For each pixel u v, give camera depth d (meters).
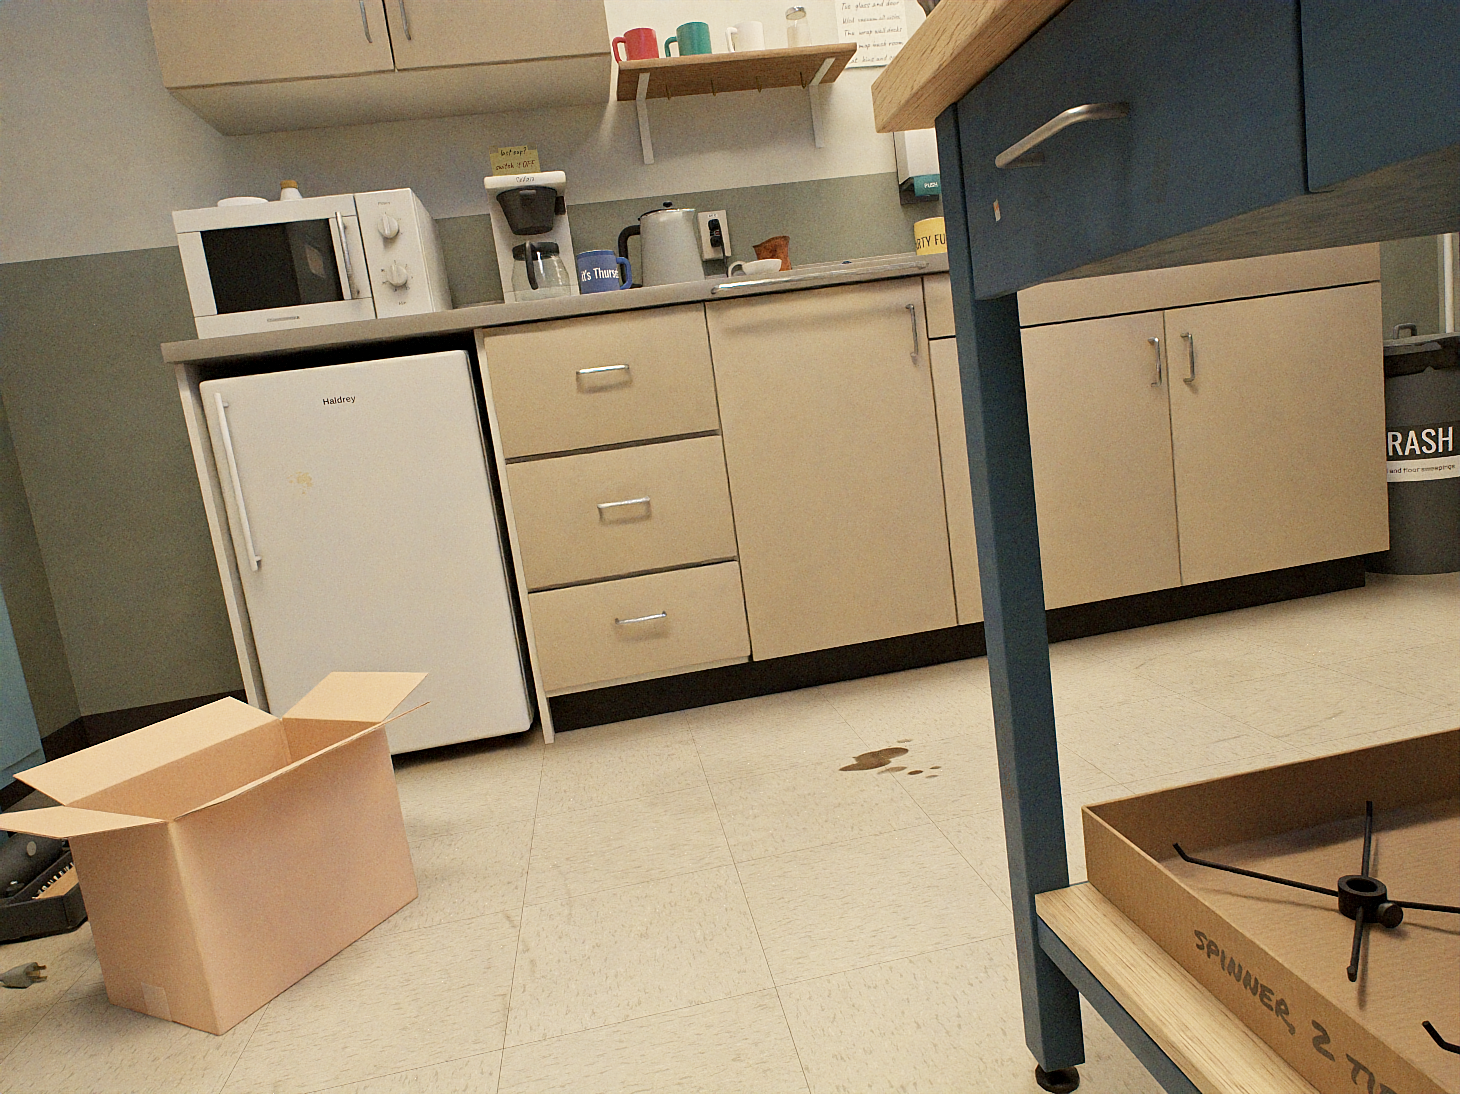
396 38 2.001
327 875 1.248
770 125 2.469
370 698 1.417
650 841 1.464
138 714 2.396
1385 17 0.343
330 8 1.974
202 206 2.279
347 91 2.090
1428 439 2.291
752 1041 0.973
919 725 1.801
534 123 2.376
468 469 1.874
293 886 1.202
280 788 1.193
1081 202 0.560
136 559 2.354
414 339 1.908
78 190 2.232
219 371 1.957
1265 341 2.119
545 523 1.913
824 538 2.011
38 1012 1.214
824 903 1.218
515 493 1.896
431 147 2.344
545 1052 1.000
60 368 2.273
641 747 1.889
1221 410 2.123
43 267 2.240
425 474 1.862
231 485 1.807
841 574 2.027
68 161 2.221
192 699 2.413
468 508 1.884
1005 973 1.027
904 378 1.995
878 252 2.557
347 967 1.221
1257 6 0.402
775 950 1.129
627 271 2.000
